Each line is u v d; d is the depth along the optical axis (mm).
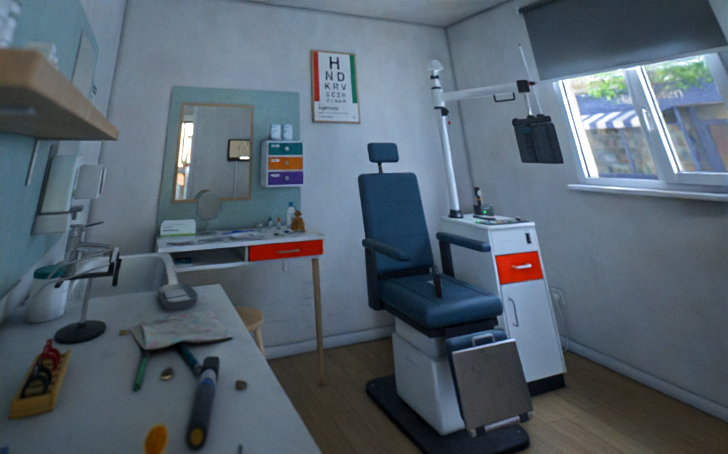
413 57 3739
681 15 2150
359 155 3168
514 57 3209
